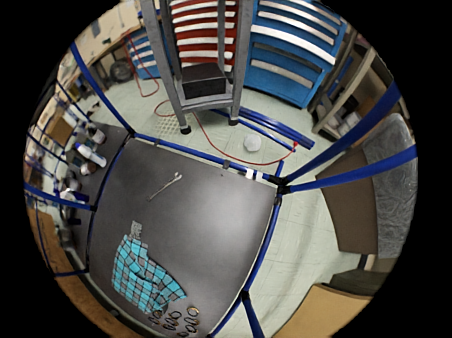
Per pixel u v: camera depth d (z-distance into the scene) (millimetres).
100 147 511
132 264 302
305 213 530
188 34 479
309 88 585
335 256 403
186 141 683
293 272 412
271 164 631
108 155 486
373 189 204
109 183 429
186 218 390
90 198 393
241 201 412
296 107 828
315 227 497
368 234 201
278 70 578
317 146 688
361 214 273
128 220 375
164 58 247
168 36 301
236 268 326
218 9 184
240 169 477
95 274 225
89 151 335
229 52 597
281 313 291
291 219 523
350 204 352
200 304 261
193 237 367
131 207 395
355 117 395
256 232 372
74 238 276
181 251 347
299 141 664
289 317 258
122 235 349
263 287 394
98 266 257
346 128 515
